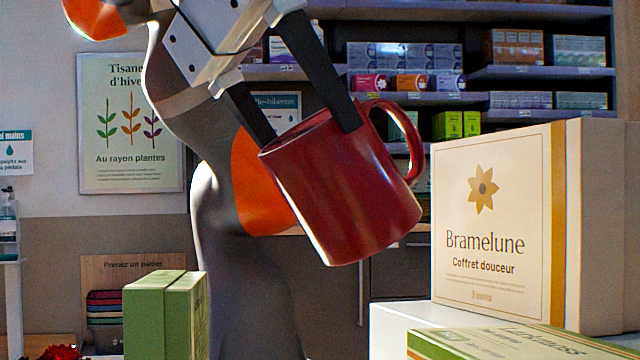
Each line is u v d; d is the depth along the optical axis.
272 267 1.160
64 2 0.964
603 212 0.417
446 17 2.776
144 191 2.873
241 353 1.096
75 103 2.857
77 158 2.870
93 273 2.896
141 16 0.984
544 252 0.452
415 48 2.765
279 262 2.457
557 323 0.440
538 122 2.856
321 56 0.412
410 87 2.667
